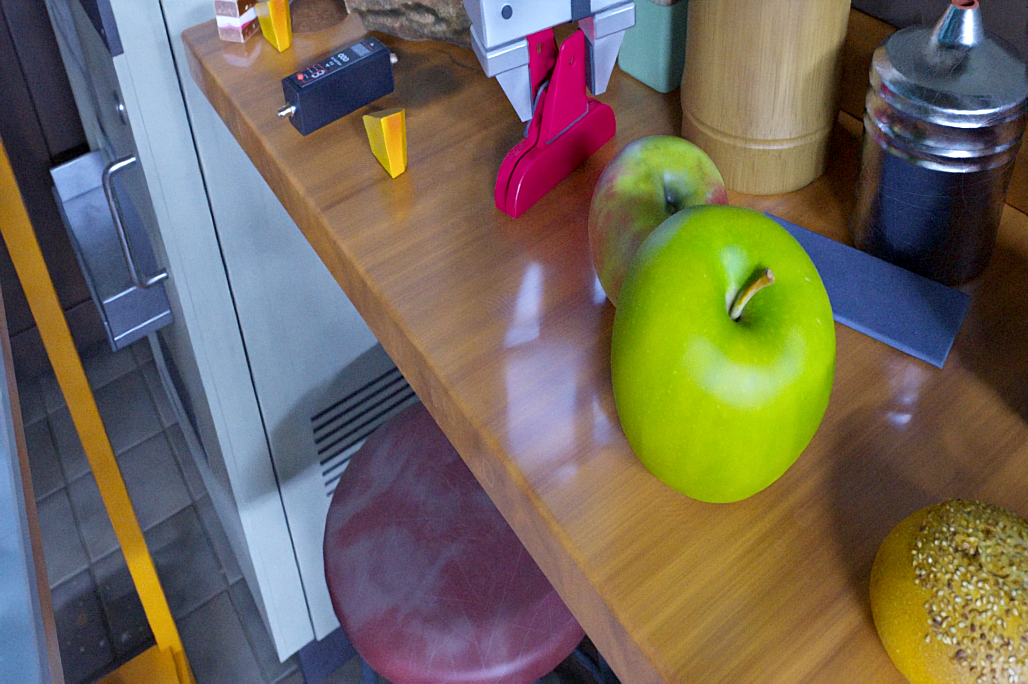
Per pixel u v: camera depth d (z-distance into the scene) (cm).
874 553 36.5
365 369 122.6
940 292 45.3
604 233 44.0
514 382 44.7
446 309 48.9
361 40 72.1
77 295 199.1
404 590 78.0
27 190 184.7
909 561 32.5
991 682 29.9
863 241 48.6
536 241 52.4
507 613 75.7
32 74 177.1
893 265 46.9
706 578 36.3
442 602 76.9
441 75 66.9
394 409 128.6
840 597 35.3
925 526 33.2
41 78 178.3
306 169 59.6
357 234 54.2
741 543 37.3
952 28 43.3
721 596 35.7
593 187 55.6
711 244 34.5
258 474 118.9
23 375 197.4
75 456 181.6
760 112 51.1
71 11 109.2
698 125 54.0
